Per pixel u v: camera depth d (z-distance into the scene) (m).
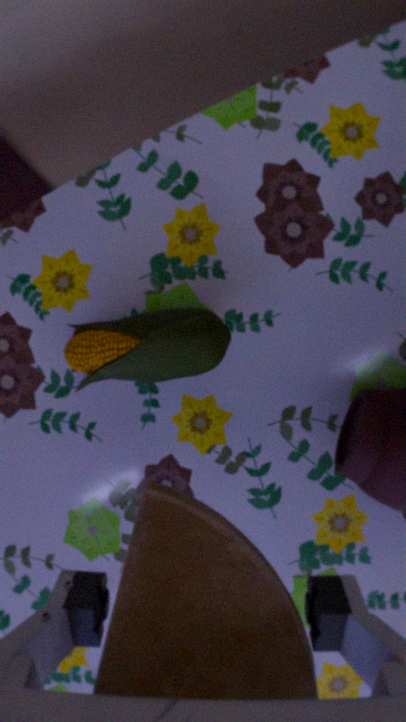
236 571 0.124
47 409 0.403
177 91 0.658
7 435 0.406
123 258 0.395
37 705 0.086
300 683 0.118
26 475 0.407
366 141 0.381
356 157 0.382
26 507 0.408
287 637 0.120
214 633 0.120
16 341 0.402
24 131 0.578
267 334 0.392
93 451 0.403
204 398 0.397
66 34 0.449
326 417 0.393
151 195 0.391
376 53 0.377
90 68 0.521
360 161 0.382
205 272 0.392
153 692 0.115
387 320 0.387
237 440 0.397
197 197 0.390
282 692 0.117
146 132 0.734
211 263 0.392
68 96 0.553
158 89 0.631
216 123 0.386
